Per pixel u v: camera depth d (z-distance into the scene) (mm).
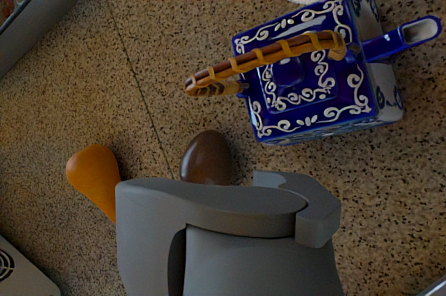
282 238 167
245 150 439
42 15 561
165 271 198
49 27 597
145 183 221
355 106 284
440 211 340
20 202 696
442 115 332
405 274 360
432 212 343
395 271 365
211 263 155
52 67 612
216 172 407
